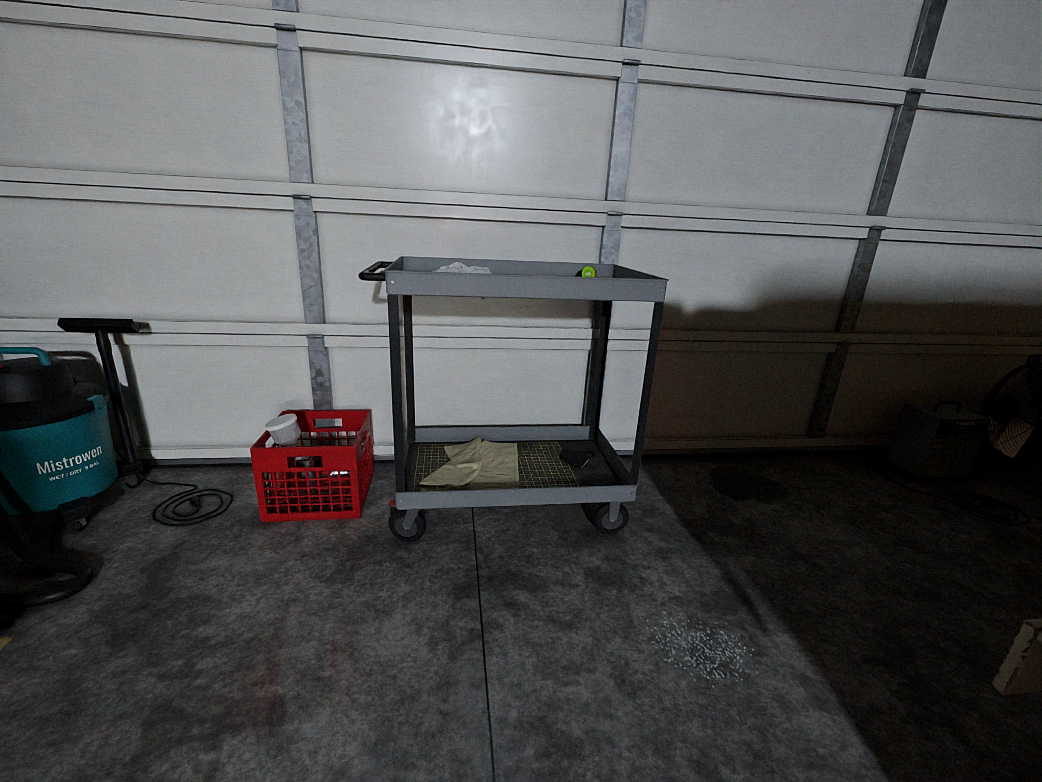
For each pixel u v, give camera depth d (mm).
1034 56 1897
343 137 1671
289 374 1921
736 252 2001
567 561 1538
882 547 1686
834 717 1082
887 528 1799
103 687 1067
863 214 2020
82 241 1670
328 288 1831
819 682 1165
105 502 1721
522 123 1731
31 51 1481
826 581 1507
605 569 1511
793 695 1129
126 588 1343
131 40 1505
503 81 1679
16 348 1467
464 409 2073
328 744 976
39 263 1674
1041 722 1094
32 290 1699
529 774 941
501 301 1937
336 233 1770
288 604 1317
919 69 1825
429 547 1571
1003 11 1826
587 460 1833
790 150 1891
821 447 2361
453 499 1504
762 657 1226
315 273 1778
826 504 1939
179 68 1545
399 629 1255
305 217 1711
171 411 1907
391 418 2041
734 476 2124
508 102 1703
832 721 1073
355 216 1760
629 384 2139
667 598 1405
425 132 1700
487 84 1676
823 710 1097
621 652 1220
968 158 2000
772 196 1943
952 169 2007
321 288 1805
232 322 1797
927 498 2022
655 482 2041
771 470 2195
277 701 1056
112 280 1723
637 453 1543
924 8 1772
